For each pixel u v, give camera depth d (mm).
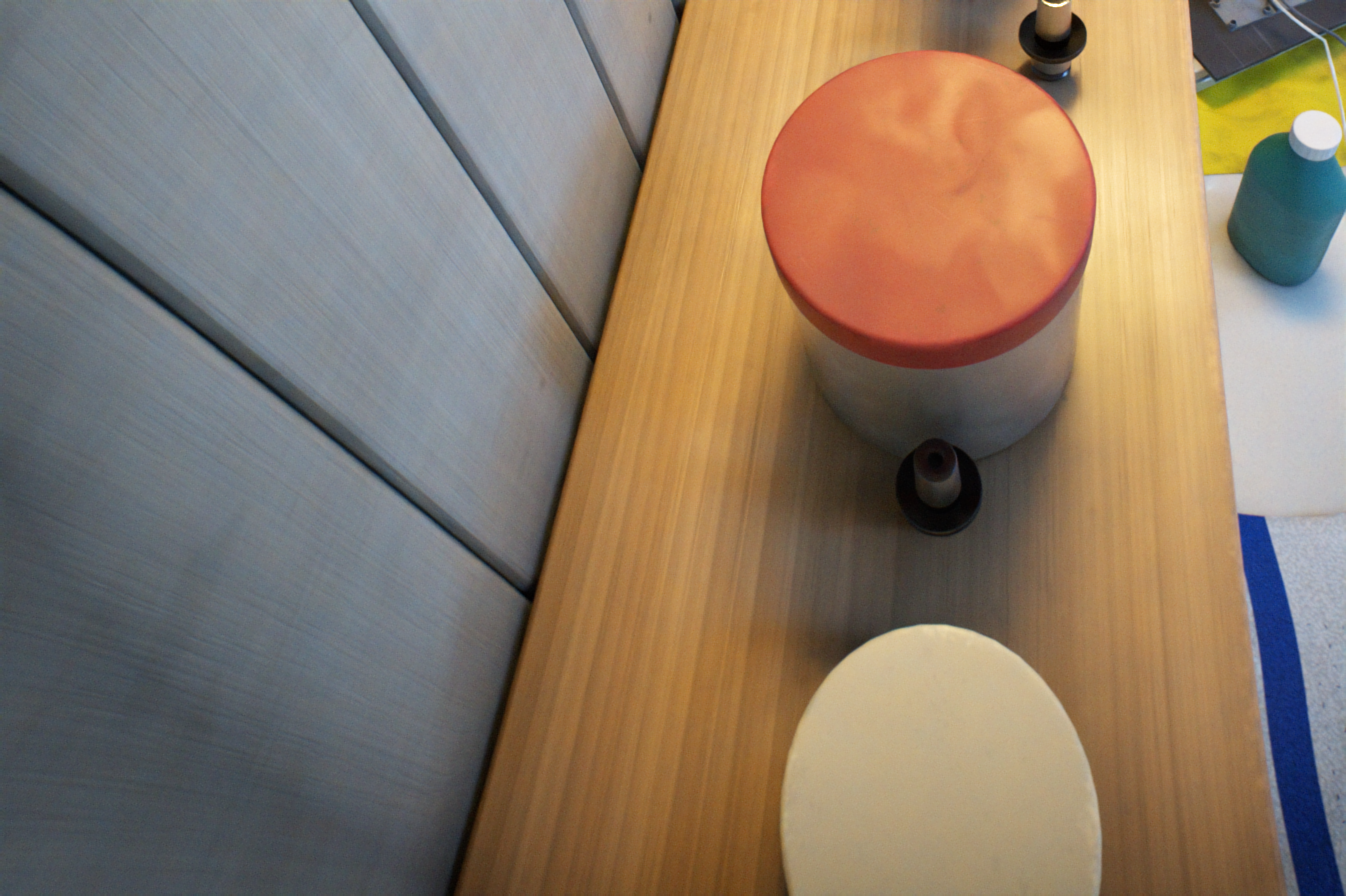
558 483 467
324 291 306
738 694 413
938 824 355
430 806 379
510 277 416
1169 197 511
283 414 292
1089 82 552
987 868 349
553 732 412
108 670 246
